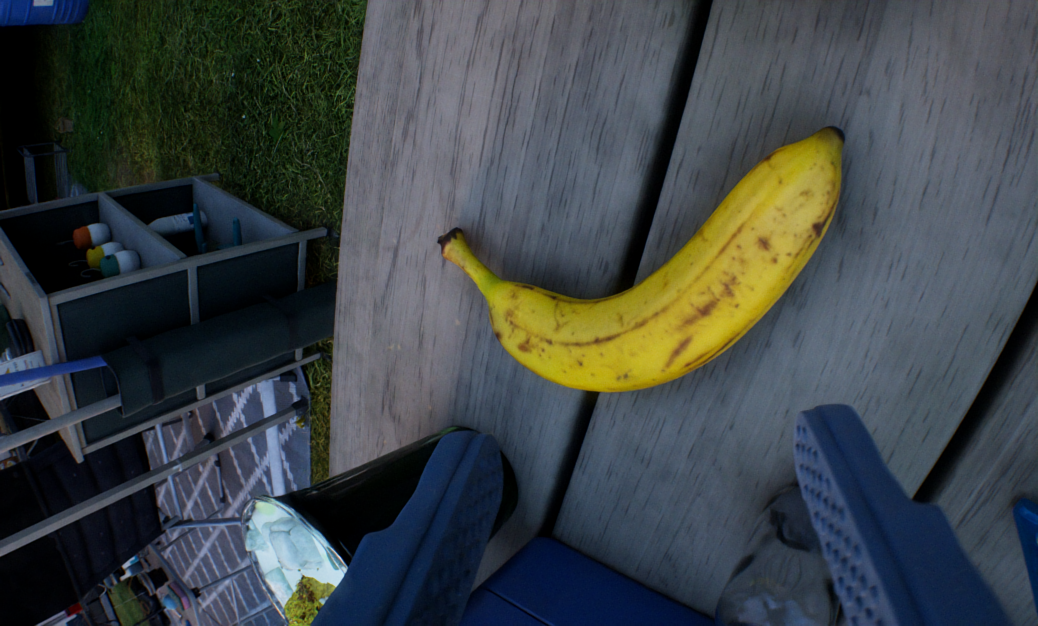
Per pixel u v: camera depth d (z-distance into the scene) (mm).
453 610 91
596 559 291
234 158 1681
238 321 1274
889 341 184
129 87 2007
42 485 1305
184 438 2601
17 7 1867
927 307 173
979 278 160
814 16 168
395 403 349
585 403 278
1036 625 168
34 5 1922
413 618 77
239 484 2341
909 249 172
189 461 1472
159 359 1095
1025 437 161
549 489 298
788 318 204
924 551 65
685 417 240
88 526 1466
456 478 107
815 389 205
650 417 250
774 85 183
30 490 1266
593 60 219
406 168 291
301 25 1353
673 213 219
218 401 2212
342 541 216
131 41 1937
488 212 269
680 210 217
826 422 100
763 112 188
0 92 3607
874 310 185
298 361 1595
